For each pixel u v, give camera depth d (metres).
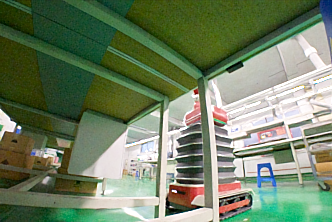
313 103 1.850
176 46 0.518
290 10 0.316
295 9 0.309
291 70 3.263
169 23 0.425
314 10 0.284
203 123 0.542
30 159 1.361
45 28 0.410
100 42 0.498
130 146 13.993
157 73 0.671
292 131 3.896
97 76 0.702
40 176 0.704
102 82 0.752
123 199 0.497
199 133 0.942
